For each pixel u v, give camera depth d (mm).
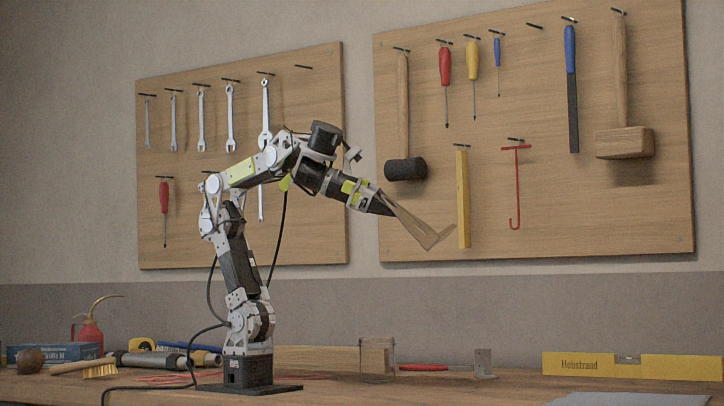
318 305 2952
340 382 2368
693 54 2324
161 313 3342
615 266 2422
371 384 2311
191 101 3258
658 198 2343
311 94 2964
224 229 2299
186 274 3281
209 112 3209
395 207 2142
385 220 2797
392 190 2786
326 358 2624
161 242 3324
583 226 2451
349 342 2882
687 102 2318
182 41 3319
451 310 2686
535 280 2544
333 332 2917
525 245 2542
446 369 2543
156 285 3360
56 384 2498
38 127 3762
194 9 3290
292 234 2994
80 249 3600
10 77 3874
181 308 3288
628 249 2383
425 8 2761
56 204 3687
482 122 2624
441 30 2705
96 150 3562
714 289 2280
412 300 2760
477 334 2638
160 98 3345
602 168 2426
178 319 3294
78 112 3626
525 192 2546
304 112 2978
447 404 1955
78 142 3622
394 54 2793
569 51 2432
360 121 2882
